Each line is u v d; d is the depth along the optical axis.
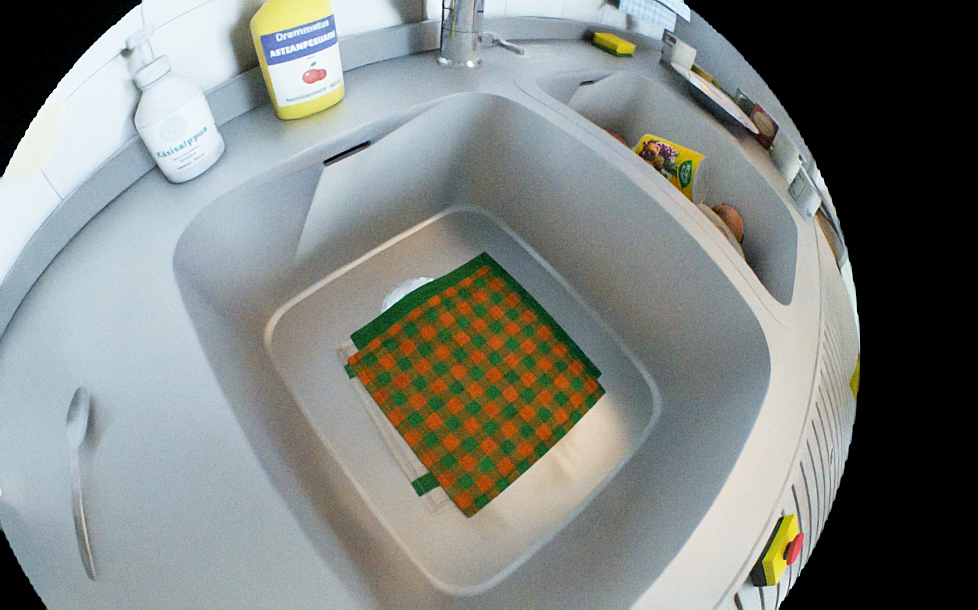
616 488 0.267
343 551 0.165
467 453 0.306
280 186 0.251
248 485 0.150
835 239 0.702
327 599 0.130
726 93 0.392
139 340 0.180
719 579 0.118
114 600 0.116
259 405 0.213
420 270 0.383
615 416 0.319
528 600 0.202
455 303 0.357
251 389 0.219
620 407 0.322
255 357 0.289
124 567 0.127
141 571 0.128
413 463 0.306
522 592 0.219
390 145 0.285
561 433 0.311
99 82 0.129
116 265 0.205
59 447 0.151
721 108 0.303
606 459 0.303
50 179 0.161
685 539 0.134
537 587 0.212
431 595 0.238
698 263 0.215
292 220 0.288
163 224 0.217
